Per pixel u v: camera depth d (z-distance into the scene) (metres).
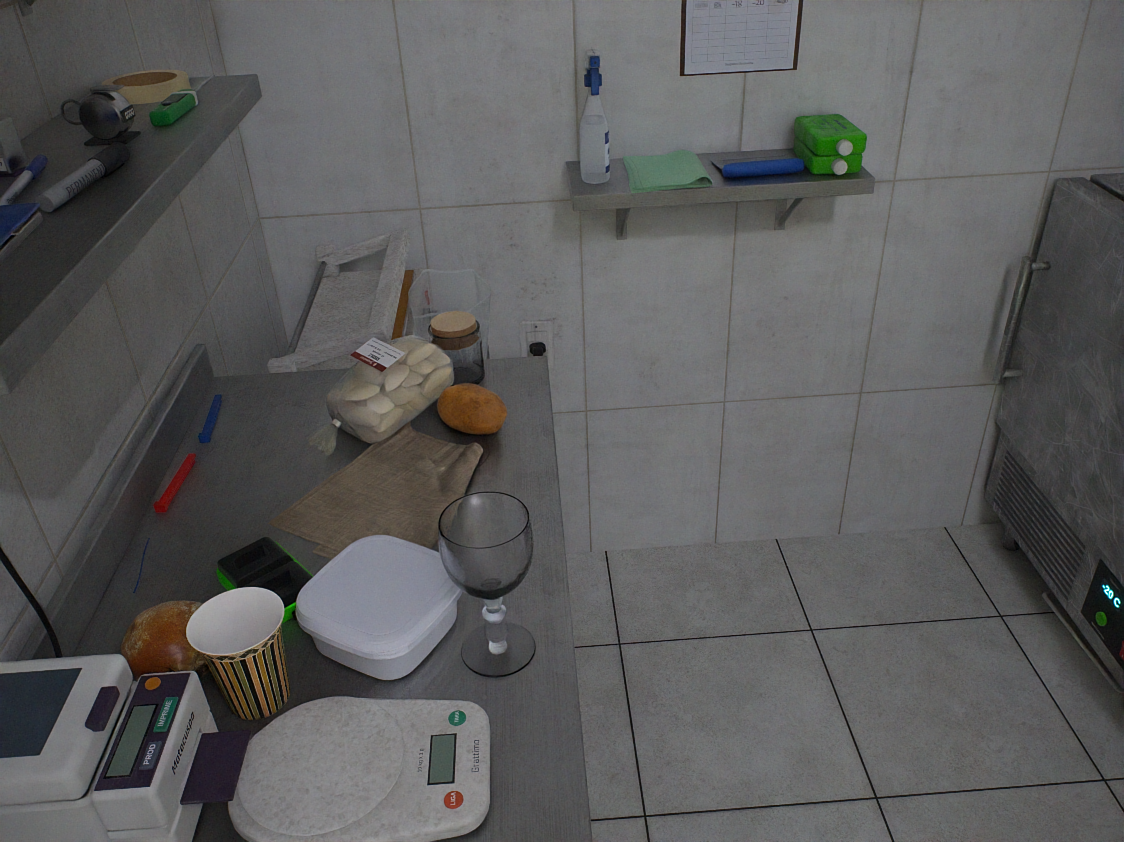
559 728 0.897
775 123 1.866
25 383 0.993
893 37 1.790
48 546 1.017
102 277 0.748
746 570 2.367
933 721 1.958
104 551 1.088
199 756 0.823
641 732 1.964
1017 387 2.143
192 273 1.510
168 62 1.466
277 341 1.987
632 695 2.047
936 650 2.120
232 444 1.335
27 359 0.629
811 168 1.747
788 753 1.906
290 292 2.001
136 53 1.344
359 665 0.951
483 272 2.003
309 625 0.943
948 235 2.021
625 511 2.384
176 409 1.334
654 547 2.455
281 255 1.954
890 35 1.788
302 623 0.951
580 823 0.812
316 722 0.871
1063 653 2.098
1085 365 1.874
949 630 2.170
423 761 0.843
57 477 1.046
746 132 1.873
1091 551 1.930
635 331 2.103
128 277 1.267
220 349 1.621
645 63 1.789
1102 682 2.026
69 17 1.147
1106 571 1.879
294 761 0.835
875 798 1.812
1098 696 1.995
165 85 1.128
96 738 0.758
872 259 2.041
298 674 0.968
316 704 0.889
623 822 1.790
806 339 2.141
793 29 1.767
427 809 0.802
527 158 1.874
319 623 0.934
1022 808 1.782
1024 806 1.785
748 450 2.302
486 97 1.805
